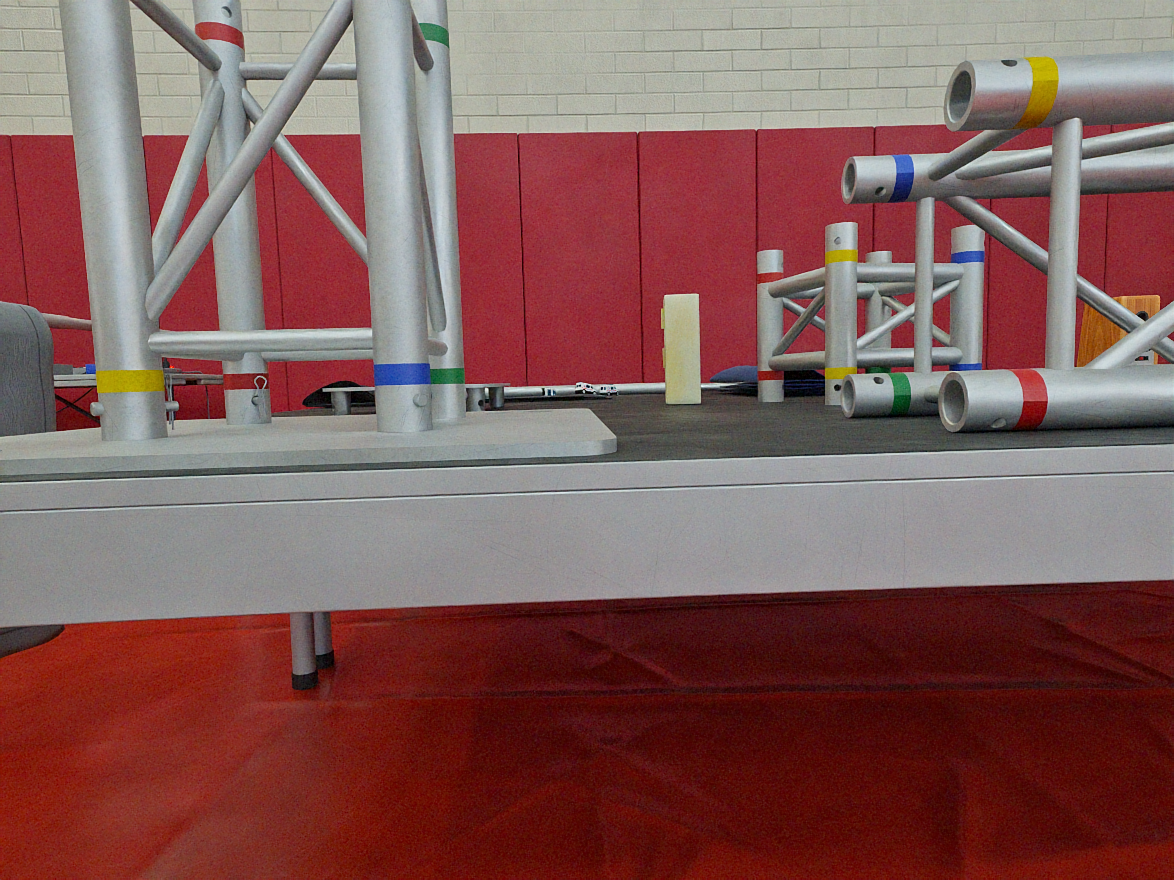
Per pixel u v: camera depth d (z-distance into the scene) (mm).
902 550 477
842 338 1188
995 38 3881
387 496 461
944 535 478
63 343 3752
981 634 1850
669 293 3856
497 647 1844
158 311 661
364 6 628
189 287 3754
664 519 469
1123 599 2106
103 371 643
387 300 647
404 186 644
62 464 490
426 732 1408
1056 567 482
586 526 467
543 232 3804
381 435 622
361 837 1091
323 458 497
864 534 475
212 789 1238
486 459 498
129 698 1617
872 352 1214
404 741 1375
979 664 1664
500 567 467
